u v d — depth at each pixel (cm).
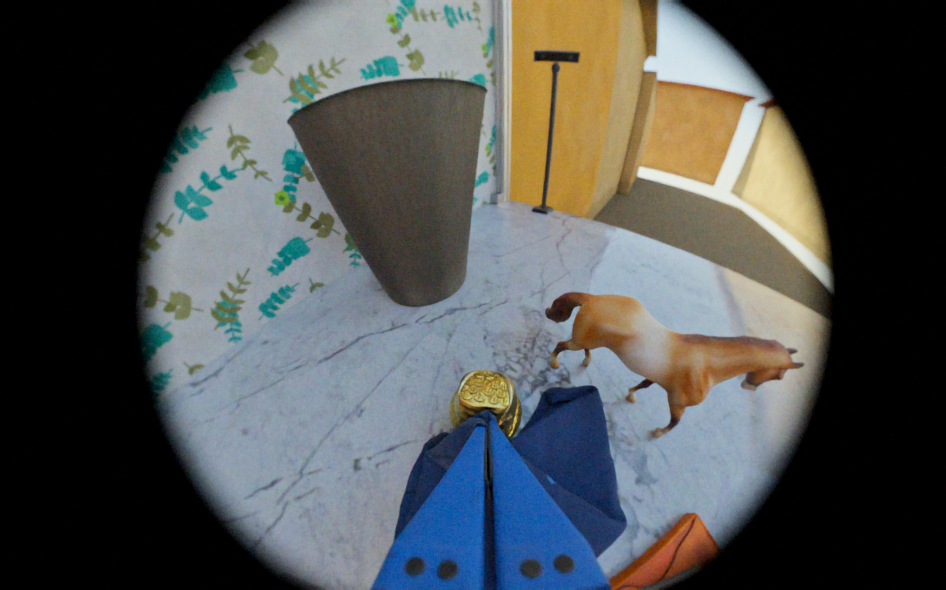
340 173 17.9
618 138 246.6
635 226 274.3
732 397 17.5
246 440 15.7
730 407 16.7
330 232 36.5
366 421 19.7
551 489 13.1
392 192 20.0
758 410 15.2
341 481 14.7
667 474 13.6
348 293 37.1
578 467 15.4
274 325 30.7
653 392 20.4
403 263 26.9
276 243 28.8
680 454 14.7
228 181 19.1
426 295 31.9
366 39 23.0
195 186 15.5
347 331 29.8
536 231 54.3
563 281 37.4
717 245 236.6
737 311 28.4
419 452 17.6
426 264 28.0
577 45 76.1
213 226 19.5
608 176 276.8
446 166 20.6
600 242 49.3
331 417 19.6
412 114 15.4
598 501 12.8
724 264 194.7
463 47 36.8
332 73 22.8
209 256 20.2
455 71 39.3
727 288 33.8
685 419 17.2
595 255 44.3
